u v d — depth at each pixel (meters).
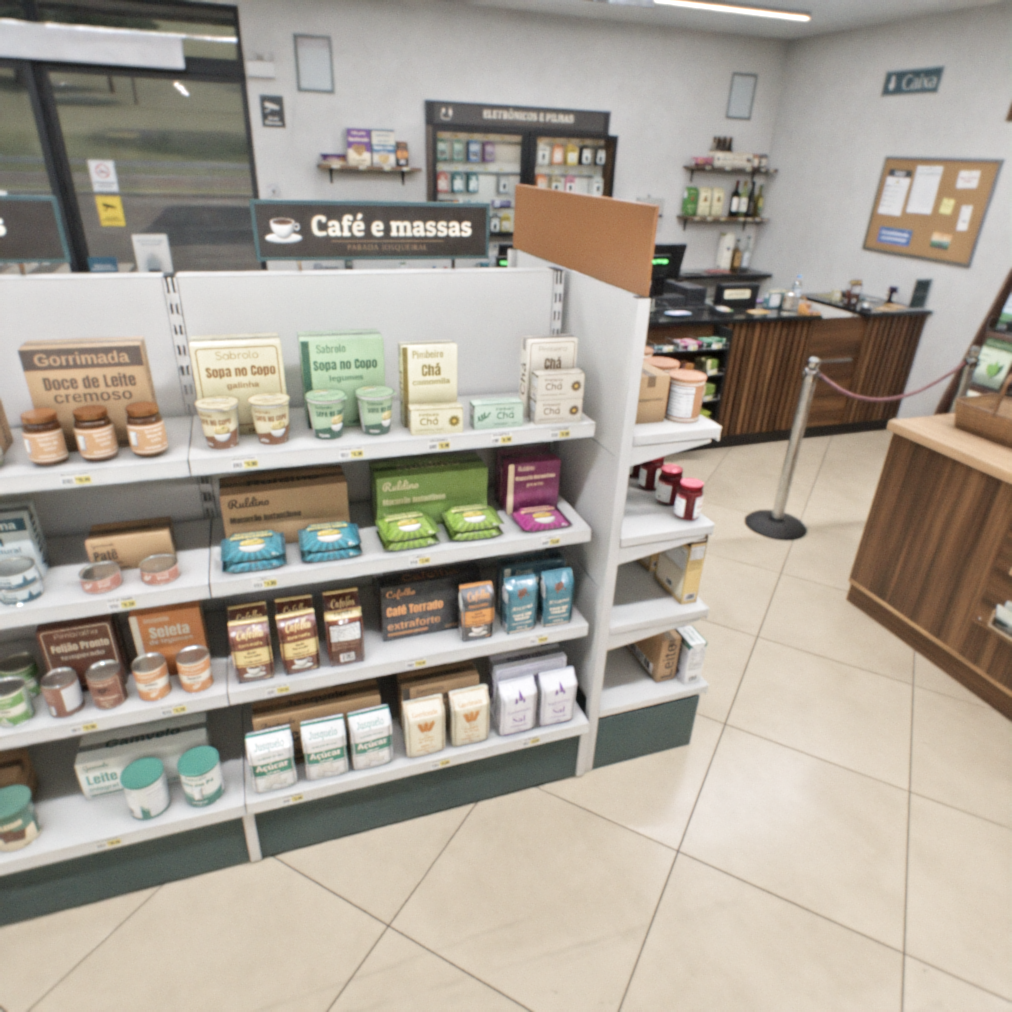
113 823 1.785
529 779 2.227
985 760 2.435
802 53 5.830
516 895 1.929
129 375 1.542
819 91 5.712
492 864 2.010
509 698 2.035
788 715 2.597
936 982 1.764
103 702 1.684
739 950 1.818
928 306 5.032
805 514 4.090
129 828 1.774
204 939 1.792
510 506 2.017
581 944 1.816
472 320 1.952
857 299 5.065
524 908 1.897
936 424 2.891
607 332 1.829
